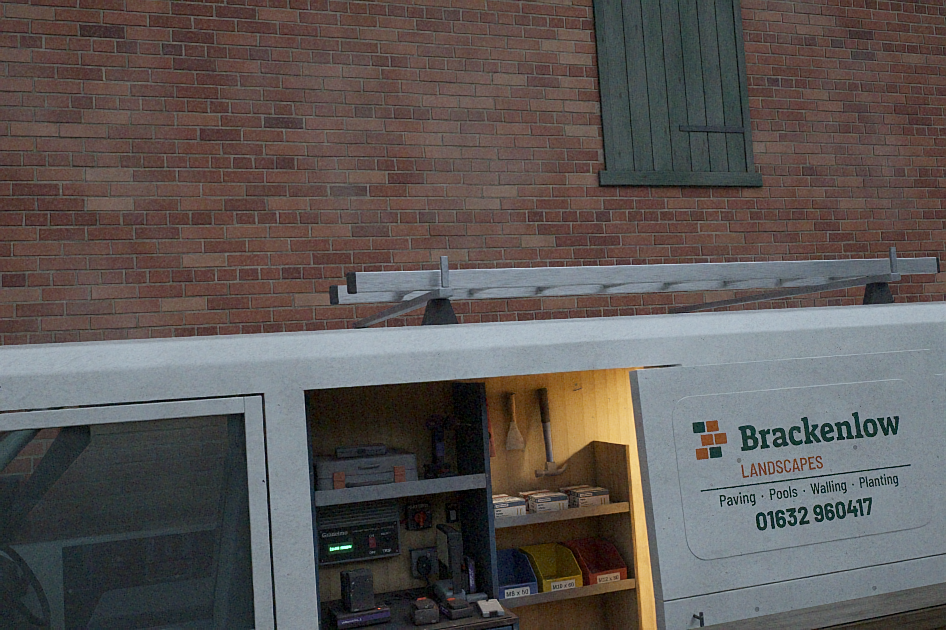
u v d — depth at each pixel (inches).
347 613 100.12
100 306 167.27
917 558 109.46
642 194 207.69
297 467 90.04
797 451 105.92
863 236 227.99
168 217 172.78
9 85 165.33
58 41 168.79
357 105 187.09
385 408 117.46
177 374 87.90
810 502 105.32
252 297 176.60
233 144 177.90
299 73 183.42
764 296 153.35
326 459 107.54
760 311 115.22
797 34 226.62
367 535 111.85
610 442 121.78
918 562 109.04
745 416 104.41
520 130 198.82
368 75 188.28
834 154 227.29
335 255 182.81
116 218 169.55
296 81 183.11
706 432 102.37
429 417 114.07
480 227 193.72
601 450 124.35
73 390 84.62
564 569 119.93
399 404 118.12
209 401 88.37
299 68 183.54
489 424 120.60
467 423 114.50
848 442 108.50
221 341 91.26
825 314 116.02
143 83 173.33
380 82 189.01
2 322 161.72
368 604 100.72
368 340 95.68
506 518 111.17
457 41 195.66
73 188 167.51
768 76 222.54
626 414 129.01
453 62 194.93
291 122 182.13
